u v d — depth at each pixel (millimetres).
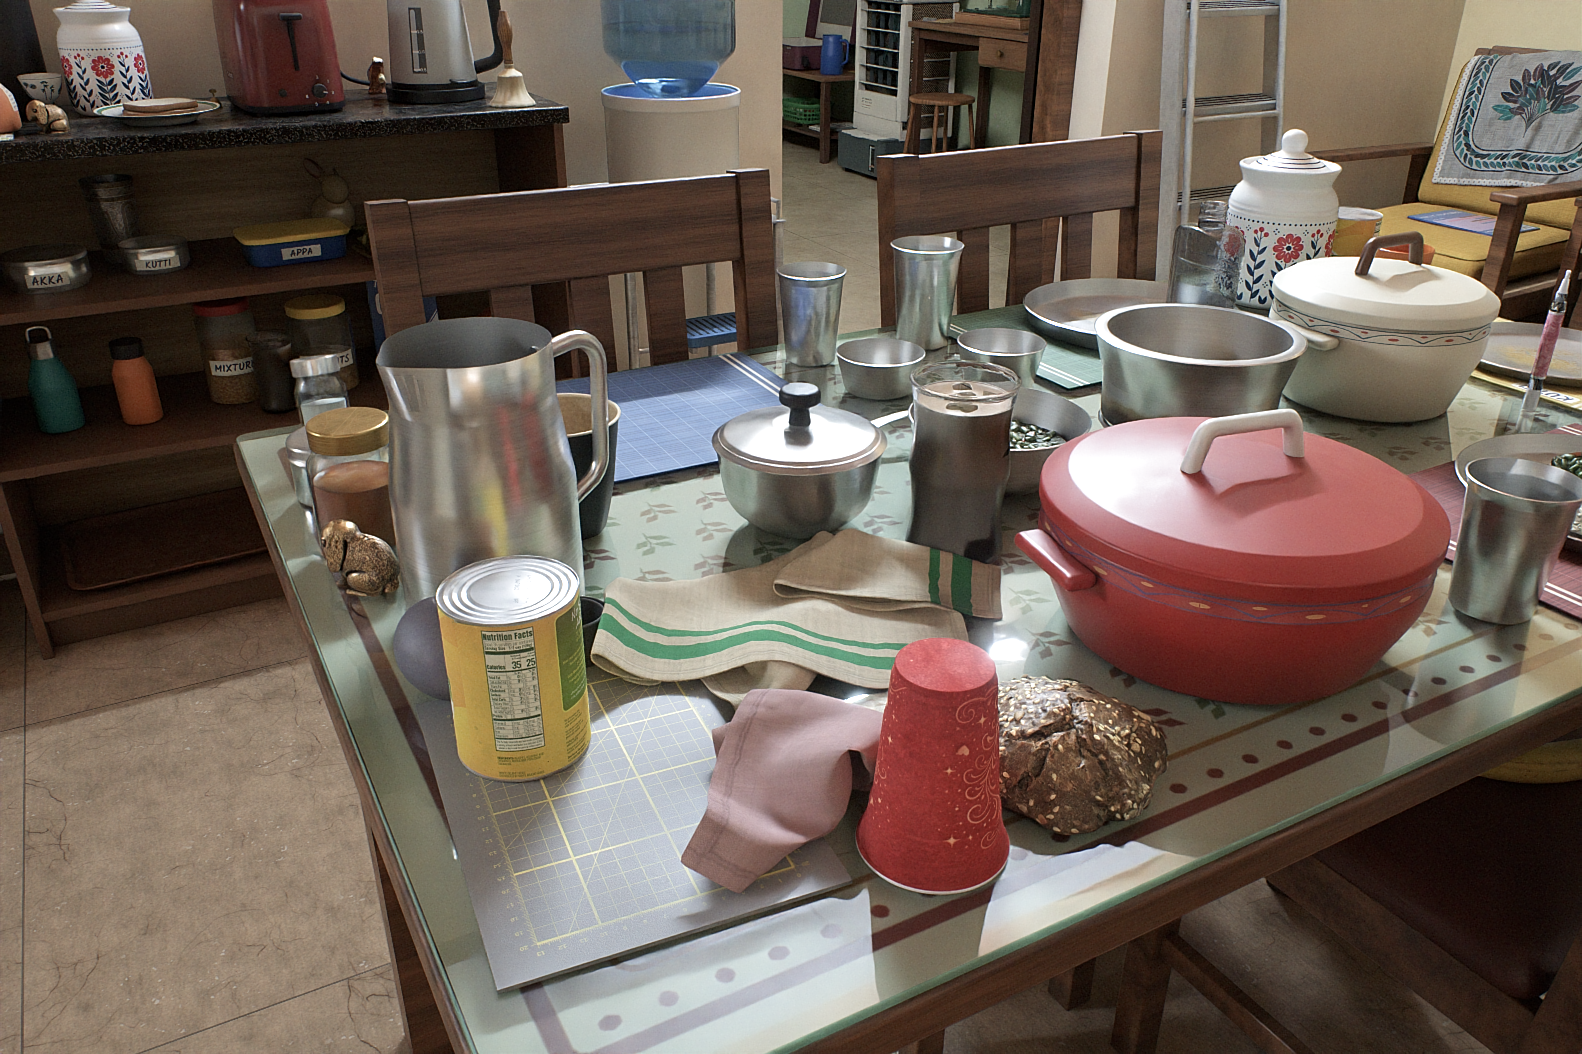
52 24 2152
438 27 2212
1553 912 995
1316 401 1191
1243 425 764
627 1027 540
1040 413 1089
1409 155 4039
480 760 674
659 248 1323
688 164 2450
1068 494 775
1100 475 785
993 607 854
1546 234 3433
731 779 667
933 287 1324
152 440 2157
